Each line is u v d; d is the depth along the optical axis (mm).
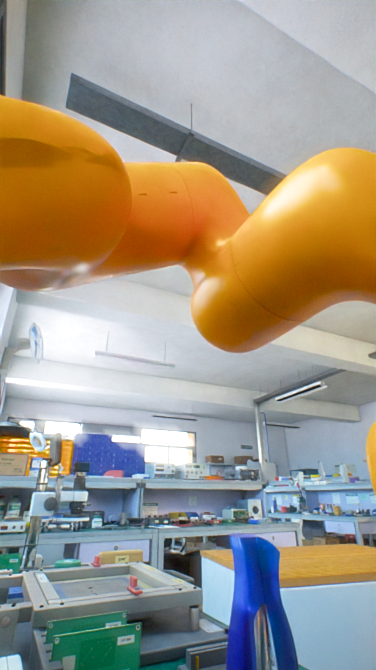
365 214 160
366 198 160
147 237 229
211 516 3247
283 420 10781
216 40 1845
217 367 6418
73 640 378
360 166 166
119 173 172
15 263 154
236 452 10326
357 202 161
